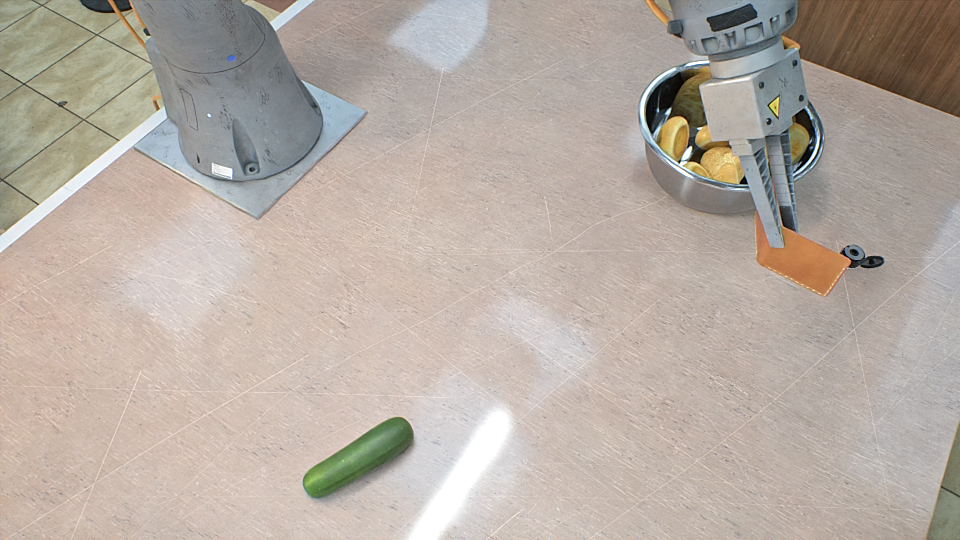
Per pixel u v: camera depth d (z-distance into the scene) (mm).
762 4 571
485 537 848
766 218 679
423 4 1416
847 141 1210
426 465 897
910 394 951
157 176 1164
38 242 1090
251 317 1016
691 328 1007
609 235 1098
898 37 1334
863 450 908
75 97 2310
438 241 1091
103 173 1168
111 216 1118
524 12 1402
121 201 1135
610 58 1327
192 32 923
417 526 855
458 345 992
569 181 1159
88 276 1055
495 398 948
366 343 993
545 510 866
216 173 1138
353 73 1303
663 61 1322
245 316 1017
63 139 2205
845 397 949
